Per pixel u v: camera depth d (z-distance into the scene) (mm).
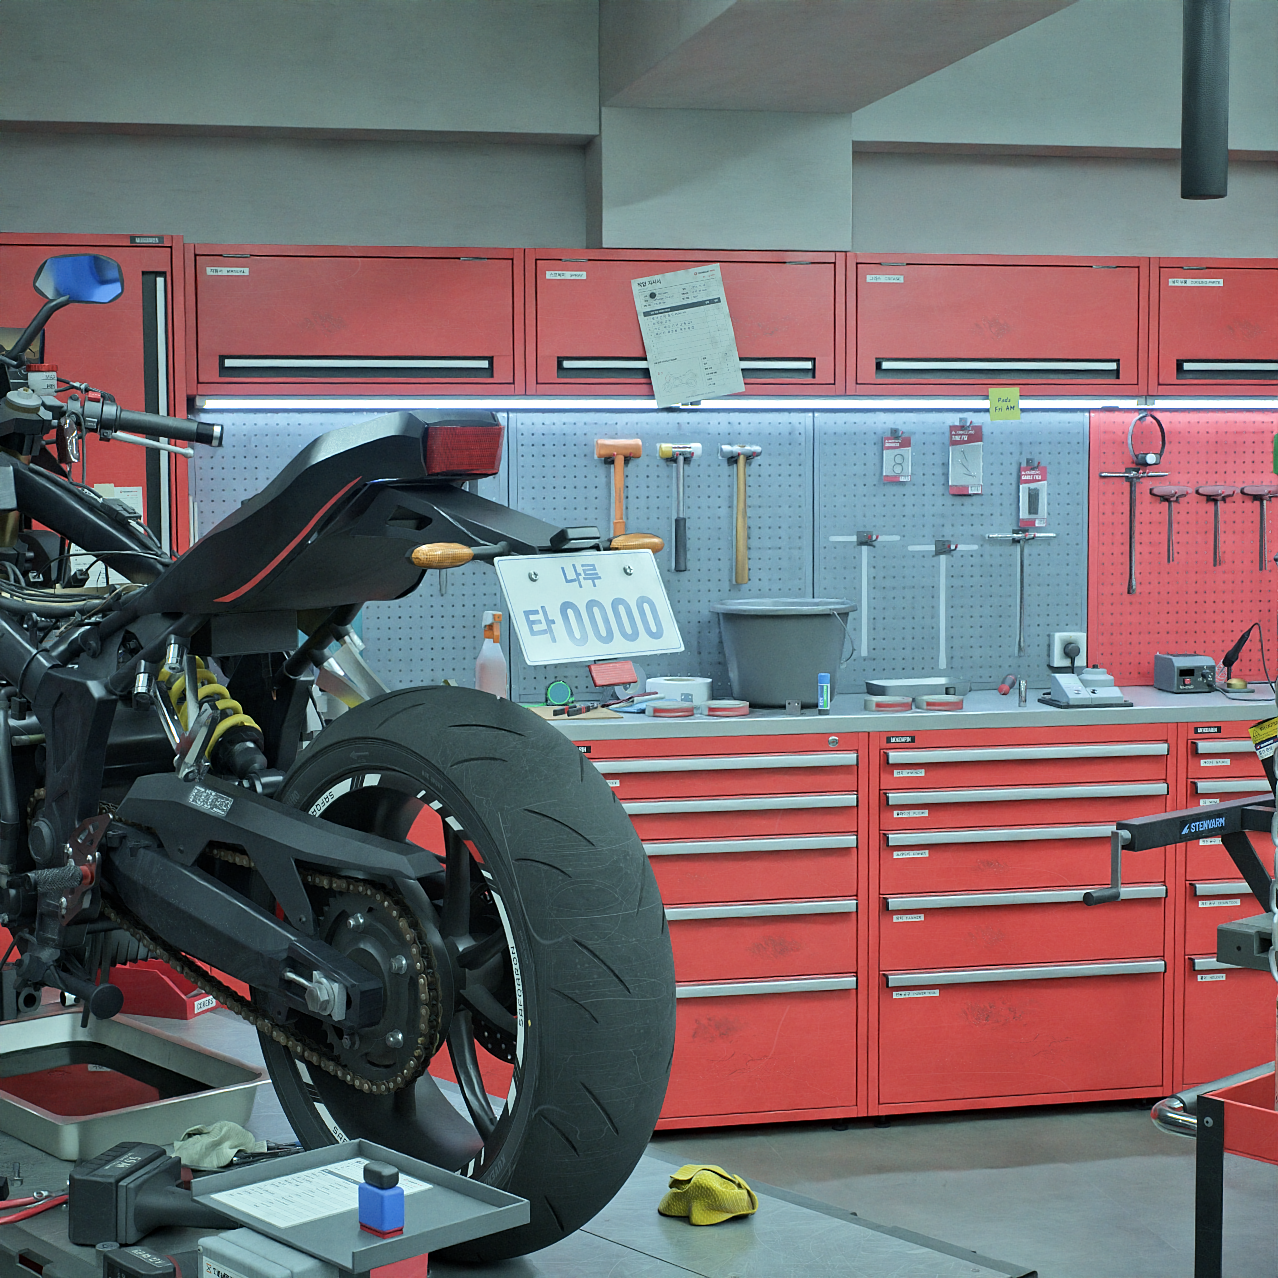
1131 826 4057
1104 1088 5415
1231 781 5394
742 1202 2621
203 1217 2535
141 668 2703
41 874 2687
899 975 5260
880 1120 5356
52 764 2831
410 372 5163
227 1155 2762
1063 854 5351
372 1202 1779
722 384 5273
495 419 2493
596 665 2272
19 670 2872
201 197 5307
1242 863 4278
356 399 5149
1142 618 5836
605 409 5513
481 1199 1862
